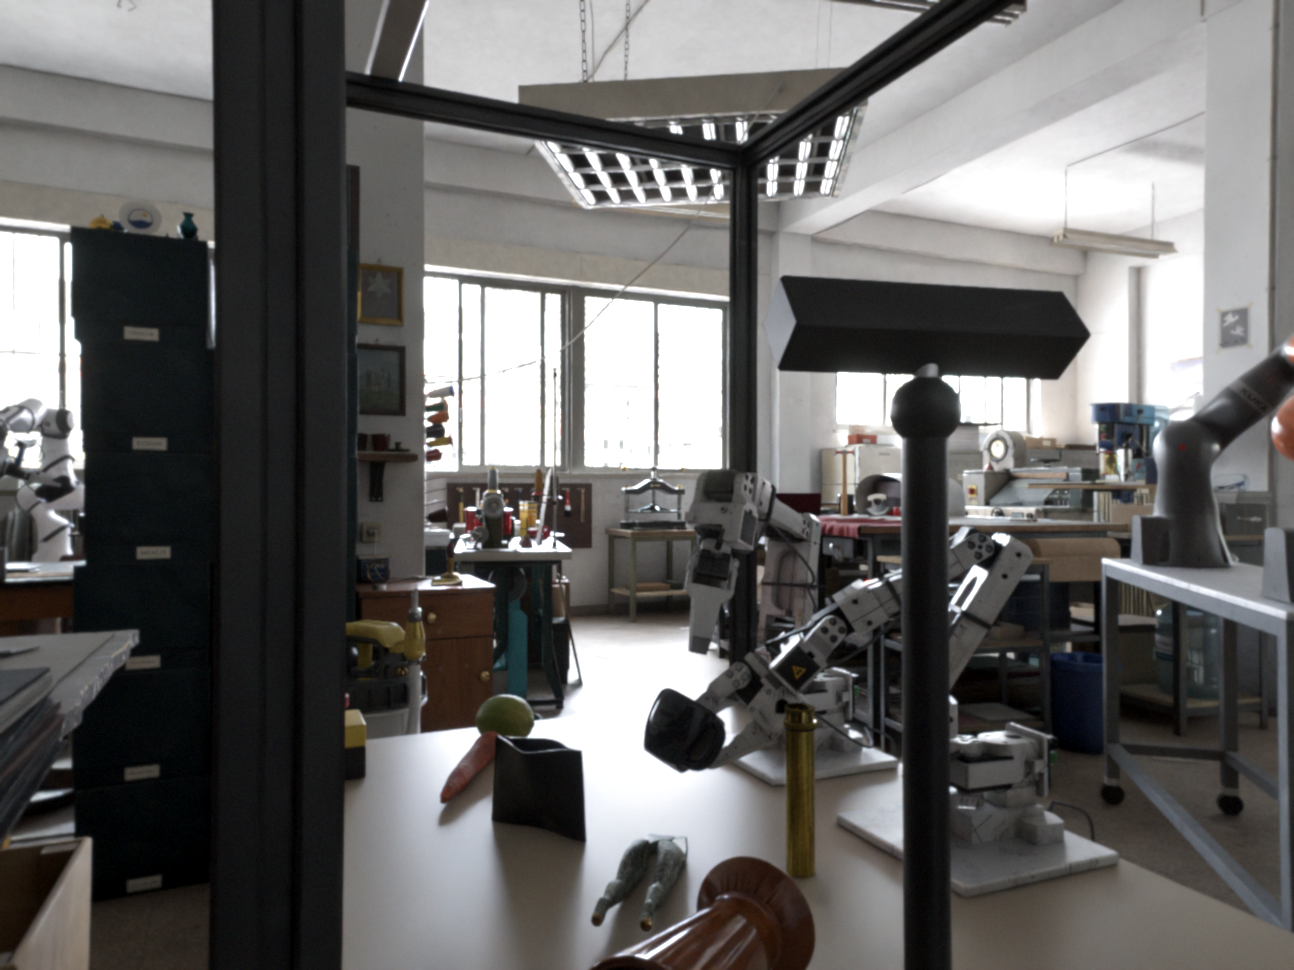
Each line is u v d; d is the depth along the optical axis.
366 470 3.031
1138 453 4.507
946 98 6.079
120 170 6.059
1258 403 2.644
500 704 0.999
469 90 5.956
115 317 2.304
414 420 3.097
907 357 0.344
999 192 7.983
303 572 0.222
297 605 0.224
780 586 0.975
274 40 0.226
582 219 7.404
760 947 0.472
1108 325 9.388
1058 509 6.496
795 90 3.196
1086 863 0.689
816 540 0.962
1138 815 2.899
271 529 0.225
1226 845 2.667
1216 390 4.415
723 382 8.065
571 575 7.355
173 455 2.357
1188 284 8.767
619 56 5.485
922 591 0.345
